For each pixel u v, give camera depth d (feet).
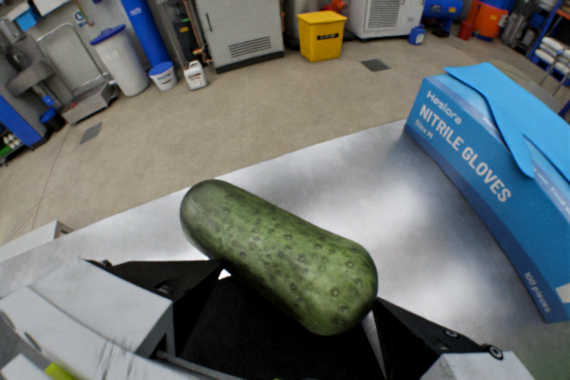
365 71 6.566
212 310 0.451
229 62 6.902
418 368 0.207
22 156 6.542
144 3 5.344
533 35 7.683
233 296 0.467
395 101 5.575
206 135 5.386
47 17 4.523
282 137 5.073
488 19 7.697
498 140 0.397
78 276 0.171
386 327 0.317
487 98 0.472
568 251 0.270
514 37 7.927
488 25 7.924
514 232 0.407
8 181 5.745
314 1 6.606
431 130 0.601
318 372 0.366
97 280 0.178
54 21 4.761
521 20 7.381
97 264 0.207
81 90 7.212
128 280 0.204
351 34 7.883
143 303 0.176
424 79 0.548
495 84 0.517
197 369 0.172
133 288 0.188
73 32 5.417
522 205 0.373
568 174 0.309
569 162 0.334
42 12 4.096
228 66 7.114
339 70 6.667
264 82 6.550
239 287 0.477
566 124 0.386
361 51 7.481
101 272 0.190
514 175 0.378
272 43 6.831
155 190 4.570
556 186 0.311
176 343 0.218
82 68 6.580
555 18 5.971
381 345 0.306
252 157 4.811
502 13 7.093
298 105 5.712
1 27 3.734
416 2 6.708
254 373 0.374
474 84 0.509
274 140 5.041
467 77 0.528
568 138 0.369
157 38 6.425
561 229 0.284
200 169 4.768
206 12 5.317
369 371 0.355
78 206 4.561
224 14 5.546
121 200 4.516
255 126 5.379
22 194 5.159
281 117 5.485
